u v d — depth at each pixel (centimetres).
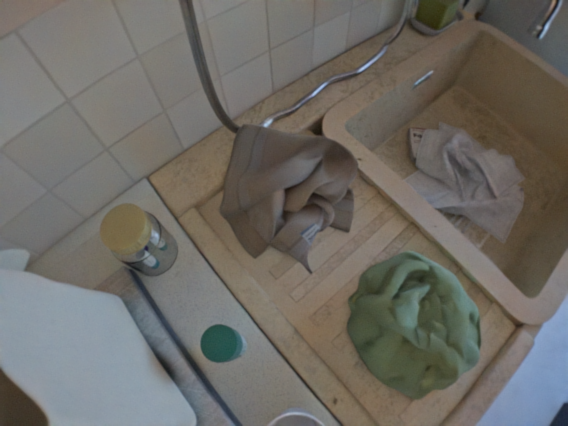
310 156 49.7
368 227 48.1
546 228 60.4
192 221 48.0
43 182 37.6
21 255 25.5
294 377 38.4
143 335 36.7
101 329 28.1
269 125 54.7
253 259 46.7
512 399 90.4
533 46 91.6
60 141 35.7
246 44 45.7
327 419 36.1
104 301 32.3
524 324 40.5
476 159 70.2
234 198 45.5
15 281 18.4
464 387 38.1
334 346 41.1
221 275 44.5
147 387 27.6
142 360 31.2
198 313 42.1
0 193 33.8
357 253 46.8
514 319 41.0
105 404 19.8
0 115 28.0
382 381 37.6
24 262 26.9
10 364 15.3
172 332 38.7
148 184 51.0
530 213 68.6
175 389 31.8
